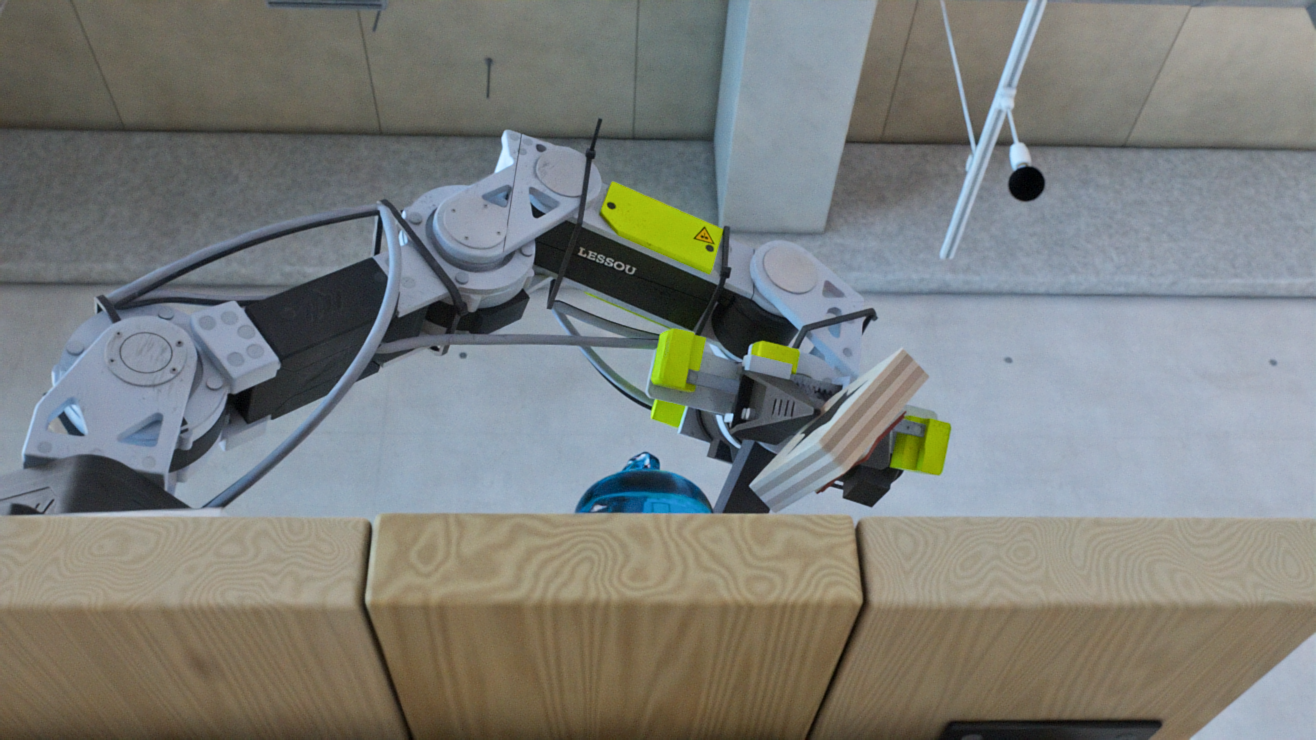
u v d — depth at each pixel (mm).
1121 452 4062
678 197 4450
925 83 4418
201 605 427
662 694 500
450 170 4475
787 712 519
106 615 429
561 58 4294
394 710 511
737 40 3836
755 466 708
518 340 754
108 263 4186
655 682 489
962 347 4266
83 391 595
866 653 469
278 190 4391
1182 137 4658
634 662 472
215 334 636
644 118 4530
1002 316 4345
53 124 4501
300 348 655
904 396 567
